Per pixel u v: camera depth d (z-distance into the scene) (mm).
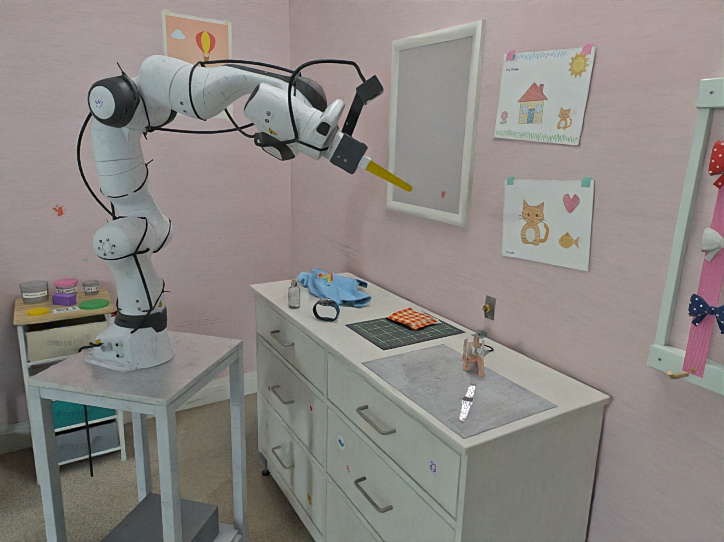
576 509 1299
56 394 1299
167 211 2462
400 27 1811
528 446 1141
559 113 1301
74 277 2328
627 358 1219
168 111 1292
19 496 2078
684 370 1079
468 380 1291
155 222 1360
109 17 2178
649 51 1106
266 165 2655
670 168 1093
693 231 1068
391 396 1231
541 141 1355
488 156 1520
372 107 2010
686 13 1041
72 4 2107
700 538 1129
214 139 2496
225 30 2409
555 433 1182
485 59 1493
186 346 1519
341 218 2316
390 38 1866
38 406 1320
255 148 2606
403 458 1249
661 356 1117
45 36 2087
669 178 1097
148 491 1786
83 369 1364
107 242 1232
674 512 1169
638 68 1129
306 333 1663
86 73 2180
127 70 2251
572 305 1329
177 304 2586
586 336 1305
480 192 1563
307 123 1023
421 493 1200
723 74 998
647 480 1213
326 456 1633
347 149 1022
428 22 1684
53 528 1408
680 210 1067
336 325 1639
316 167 2472
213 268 2637
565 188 1307
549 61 1311
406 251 1919
